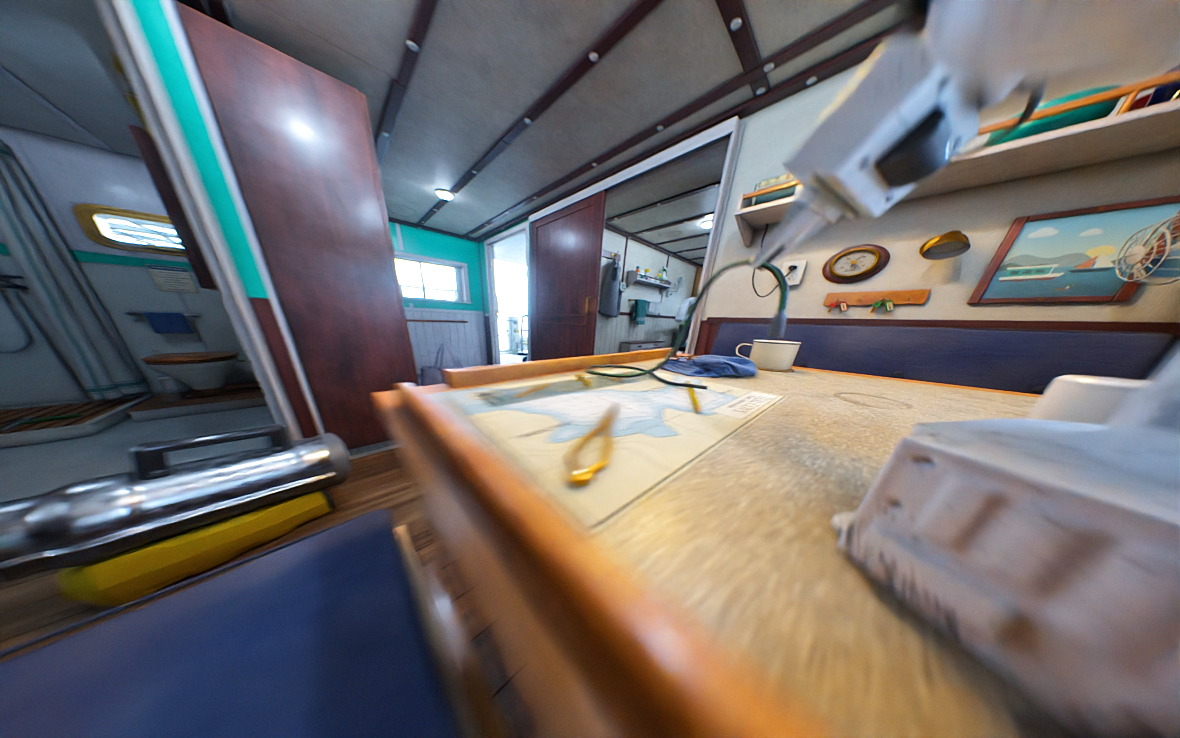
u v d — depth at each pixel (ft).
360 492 3.105
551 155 4.382
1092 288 2.064
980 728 0.202
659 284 9.617
